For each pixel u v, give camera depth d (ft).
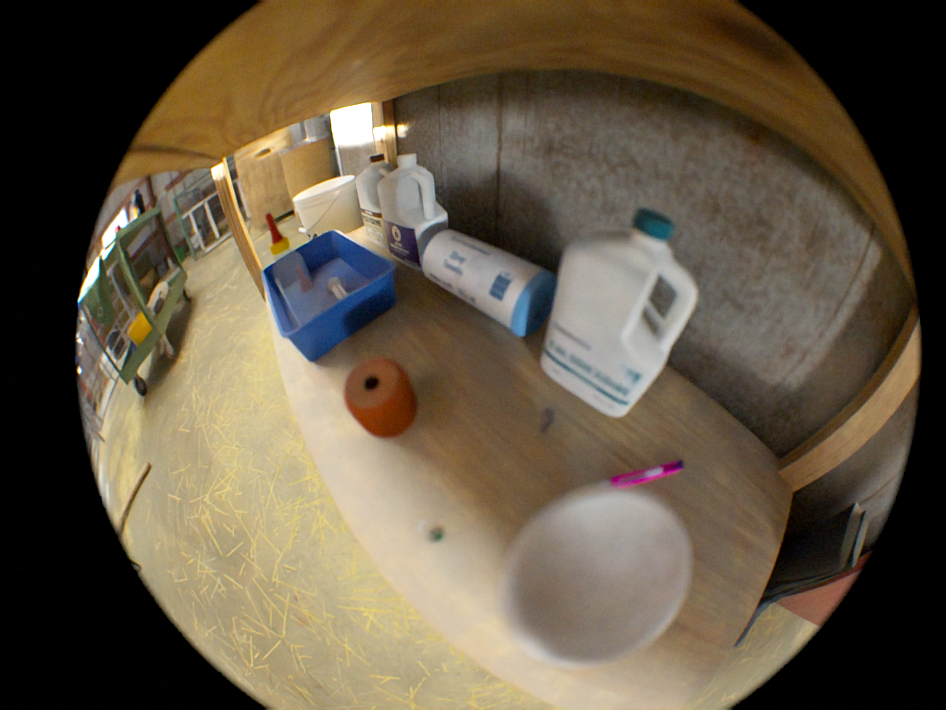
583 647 0.333
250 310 2.808
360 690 0.445
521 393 1.296
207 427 1.572
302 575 1.022
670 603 0.375
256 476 1.427
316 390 1.244
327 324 1.311
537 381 1.344
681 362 1.397
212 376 1.999
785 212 0.525
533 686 0.397
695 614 0.506
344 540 1.284
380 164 1.785
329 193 2.567
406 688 0.569
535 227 1.694
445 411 1.218
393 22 0.221
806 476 0.670
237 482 1.333
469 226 2.174
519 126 1.259
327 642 0.698
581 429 1.172
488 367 1.393
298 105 0.706
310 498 1.431
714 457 1.026
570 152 1.176
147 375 1.717
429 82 1.121
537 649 0.337
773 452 1.008
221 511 1.093
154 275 4.627
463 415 1.208
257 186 4.323
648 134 0.824
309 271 2.007
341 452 1.039
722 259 0.915
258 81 0.203
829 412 0.585
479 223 2.063
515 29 0.339
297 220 5.000
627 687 0.310
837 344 0.488
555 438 1.143
